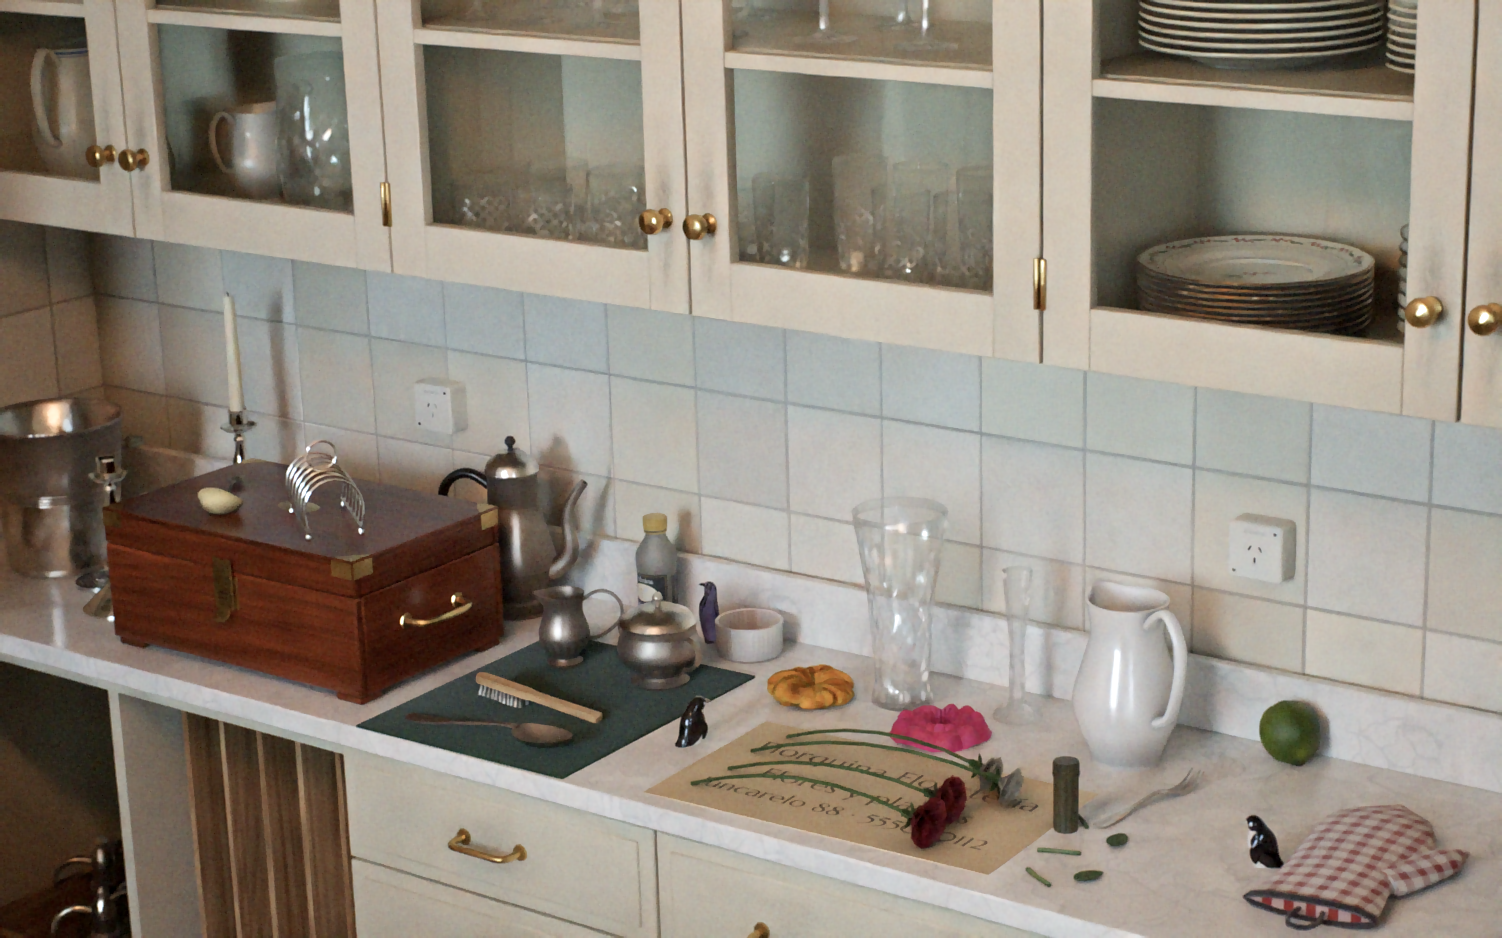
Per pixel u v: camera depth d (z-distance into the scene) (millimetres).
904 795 3282
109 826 4609
